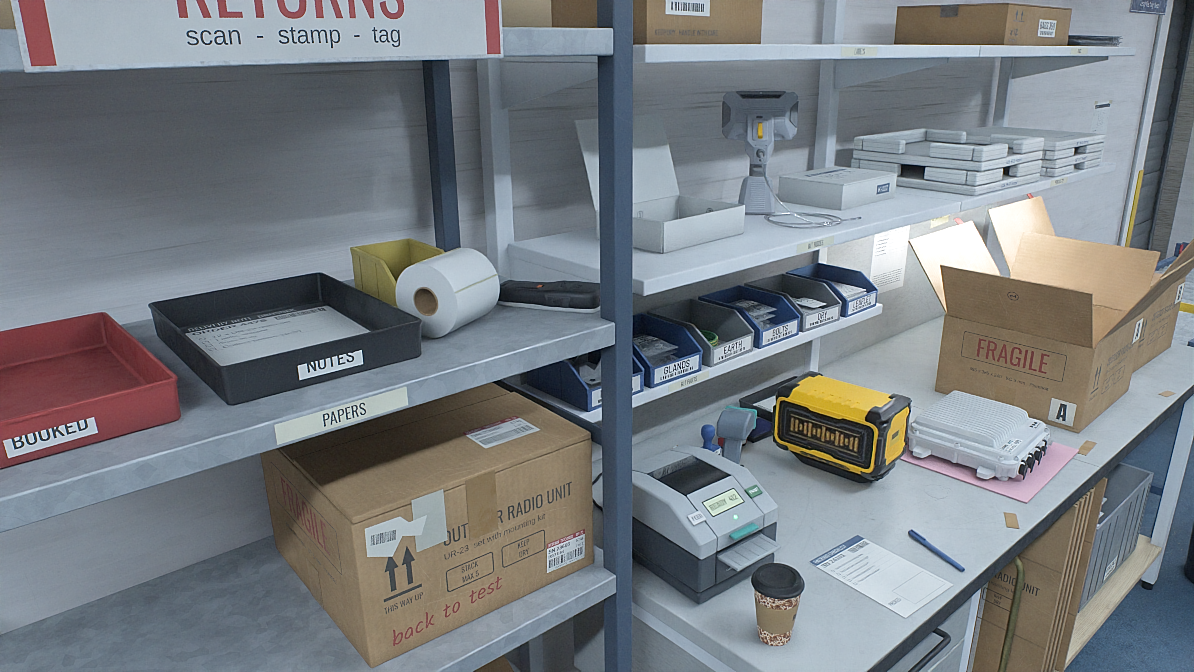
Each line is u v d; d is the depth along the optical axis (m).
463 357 1.070
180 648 1.178
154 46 0.726
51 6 0.669
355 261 1.338
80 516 1.272
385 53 0.869
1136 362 2.425
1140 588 2.865
